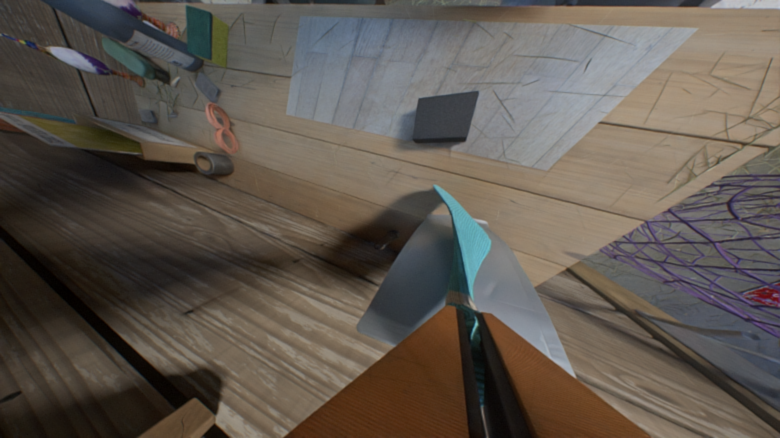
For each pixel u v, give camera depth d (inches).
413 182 12.53
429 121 9.65
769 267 28.99
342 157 13.87
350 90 11.69
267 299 7.93
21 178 12.00
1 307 5.35
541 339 3.57
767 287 29.41
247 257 10.20
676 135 7.54
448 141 10.46
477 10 8.26
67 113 28.61
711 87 6.78
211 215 13.67
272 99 14.22
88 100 29.33
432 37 9.18
